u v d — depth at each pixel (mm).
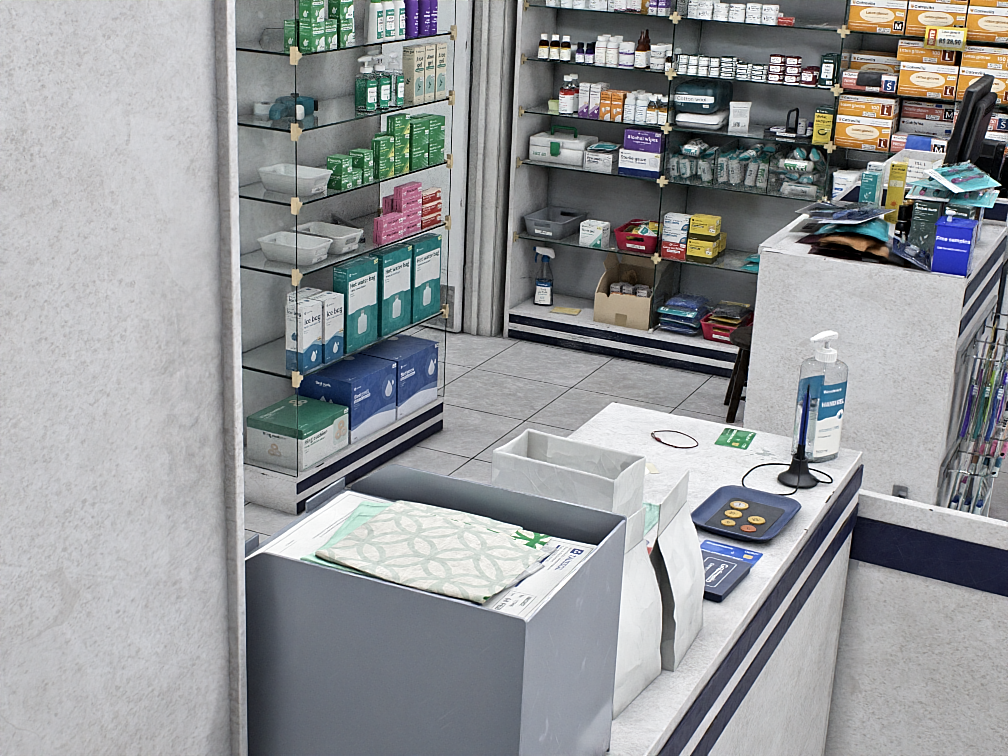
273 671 1414
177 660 1307
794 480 2286
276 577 1380
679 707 1670
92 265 1112
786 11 5493
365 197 4803
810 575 2206
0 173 1011
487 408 5227
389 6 4257
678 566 1742
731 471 2339
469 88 6171
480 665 1309
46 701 1155
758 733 2090
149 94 1136
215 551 1330
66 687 1174
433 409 4923
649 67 5783
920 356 3273
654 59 5462
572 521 1516
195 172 1205
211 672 1360
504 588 1385
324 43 3995
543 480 1766
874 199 3649
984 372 3340
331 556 1401
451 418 5117
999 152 3812
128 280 1153
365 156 4285
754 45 5579
